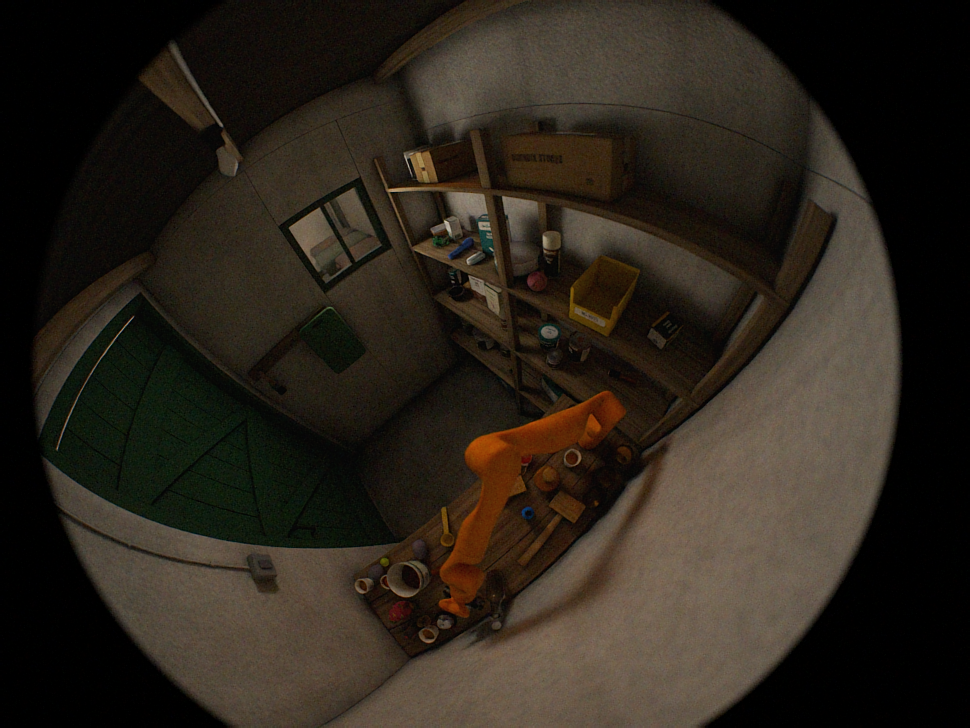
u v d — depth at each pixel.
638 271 0.621
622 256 0.689
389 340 1.645
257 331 0.980
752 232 0.264
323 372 1.407
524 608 0.433
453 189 0.689
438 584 0.654
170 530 0.192
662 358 0.560
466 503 0.833
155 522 0.160
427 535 0.781
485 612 0.559
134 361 0.325
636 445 0.807
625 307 0.681
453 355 2.213
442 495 1.611
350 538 1.030
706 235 0.284
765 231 0.227
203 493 0.424
